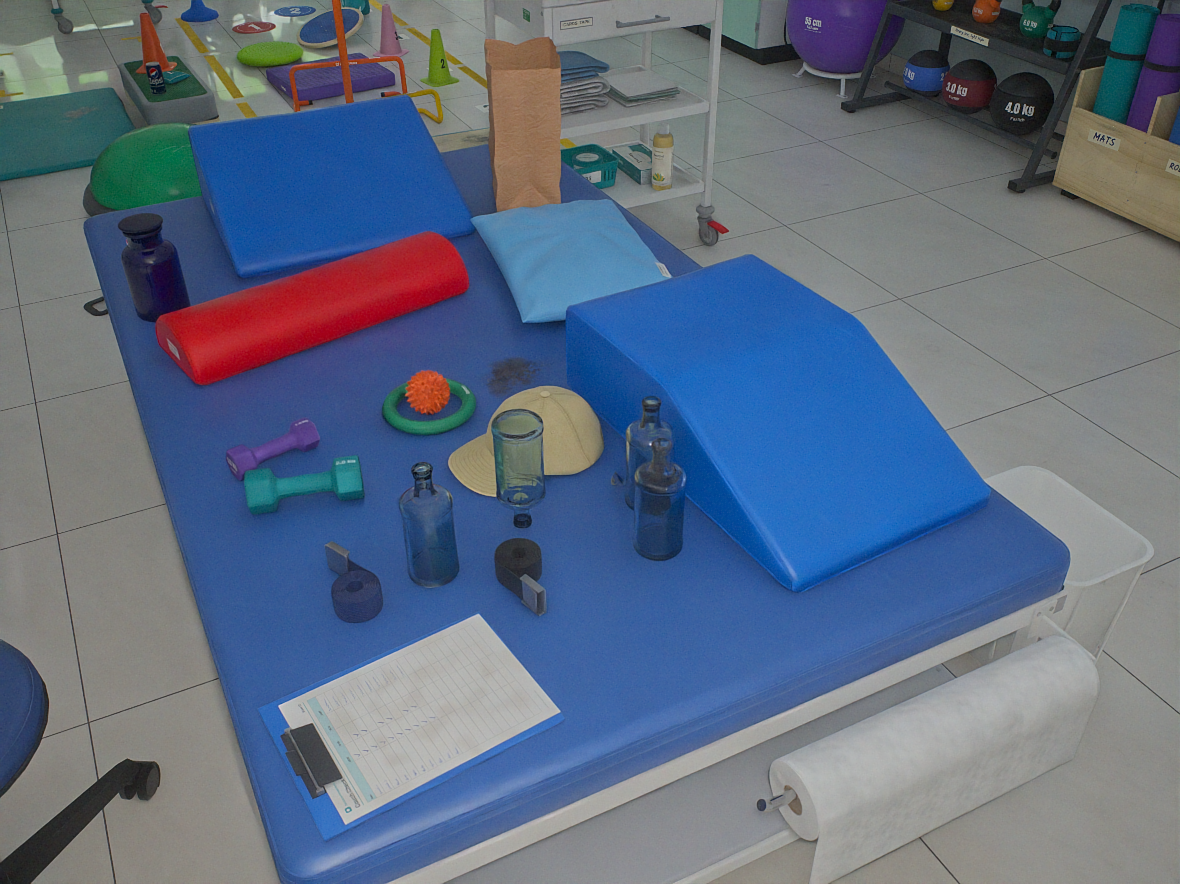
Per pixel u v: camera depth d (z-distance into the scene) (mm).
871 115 4631
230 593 1554
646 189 3492
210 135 2568
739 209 3847
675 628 1491
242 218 2416
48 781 1893
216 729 1983
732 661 1442
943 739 1459
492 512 1698
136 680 2080
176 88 4514
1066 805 1839
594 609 1523
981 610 1562
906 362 3002
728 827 1666
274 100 4845
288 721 1357
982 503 1684
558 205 2417
